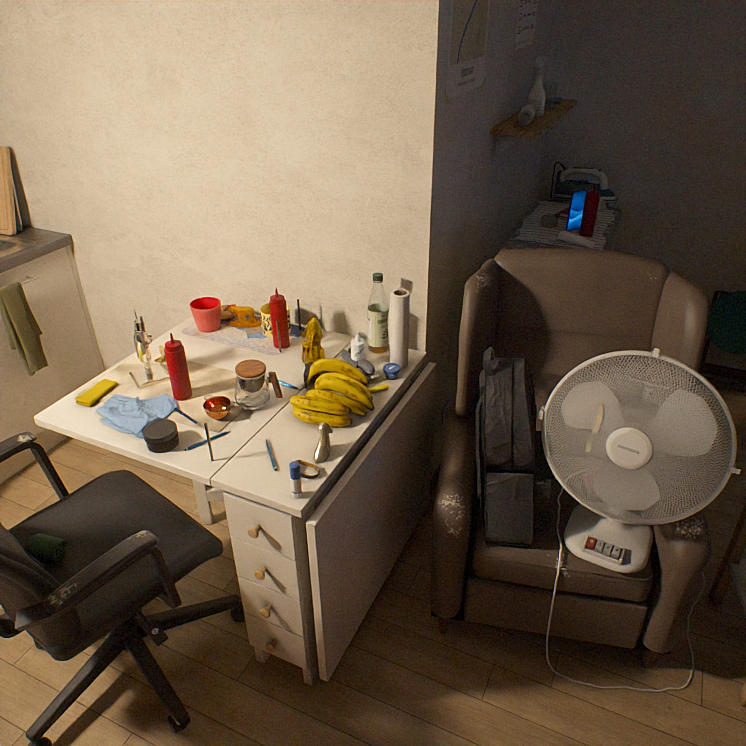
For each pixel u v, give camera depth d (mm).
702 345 1760
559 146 3118
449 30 1693
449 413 2092
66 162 2410
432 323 2126
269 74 1878
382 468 1817
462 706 1820
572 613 1812
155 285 2527
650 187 3032
